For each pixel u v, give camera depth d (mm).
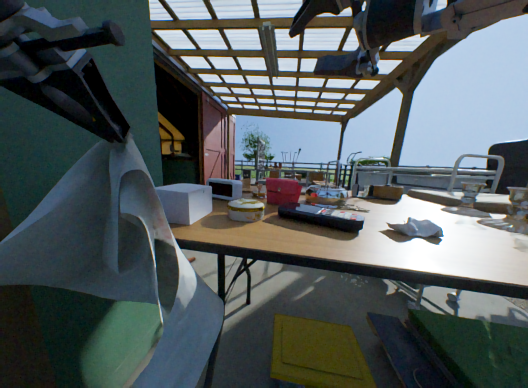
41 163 382
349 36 2315
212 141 5047
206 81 4273
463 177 882
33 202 374
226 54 2862
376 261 217
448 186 859
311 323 749
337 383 544
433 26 189
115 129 185
